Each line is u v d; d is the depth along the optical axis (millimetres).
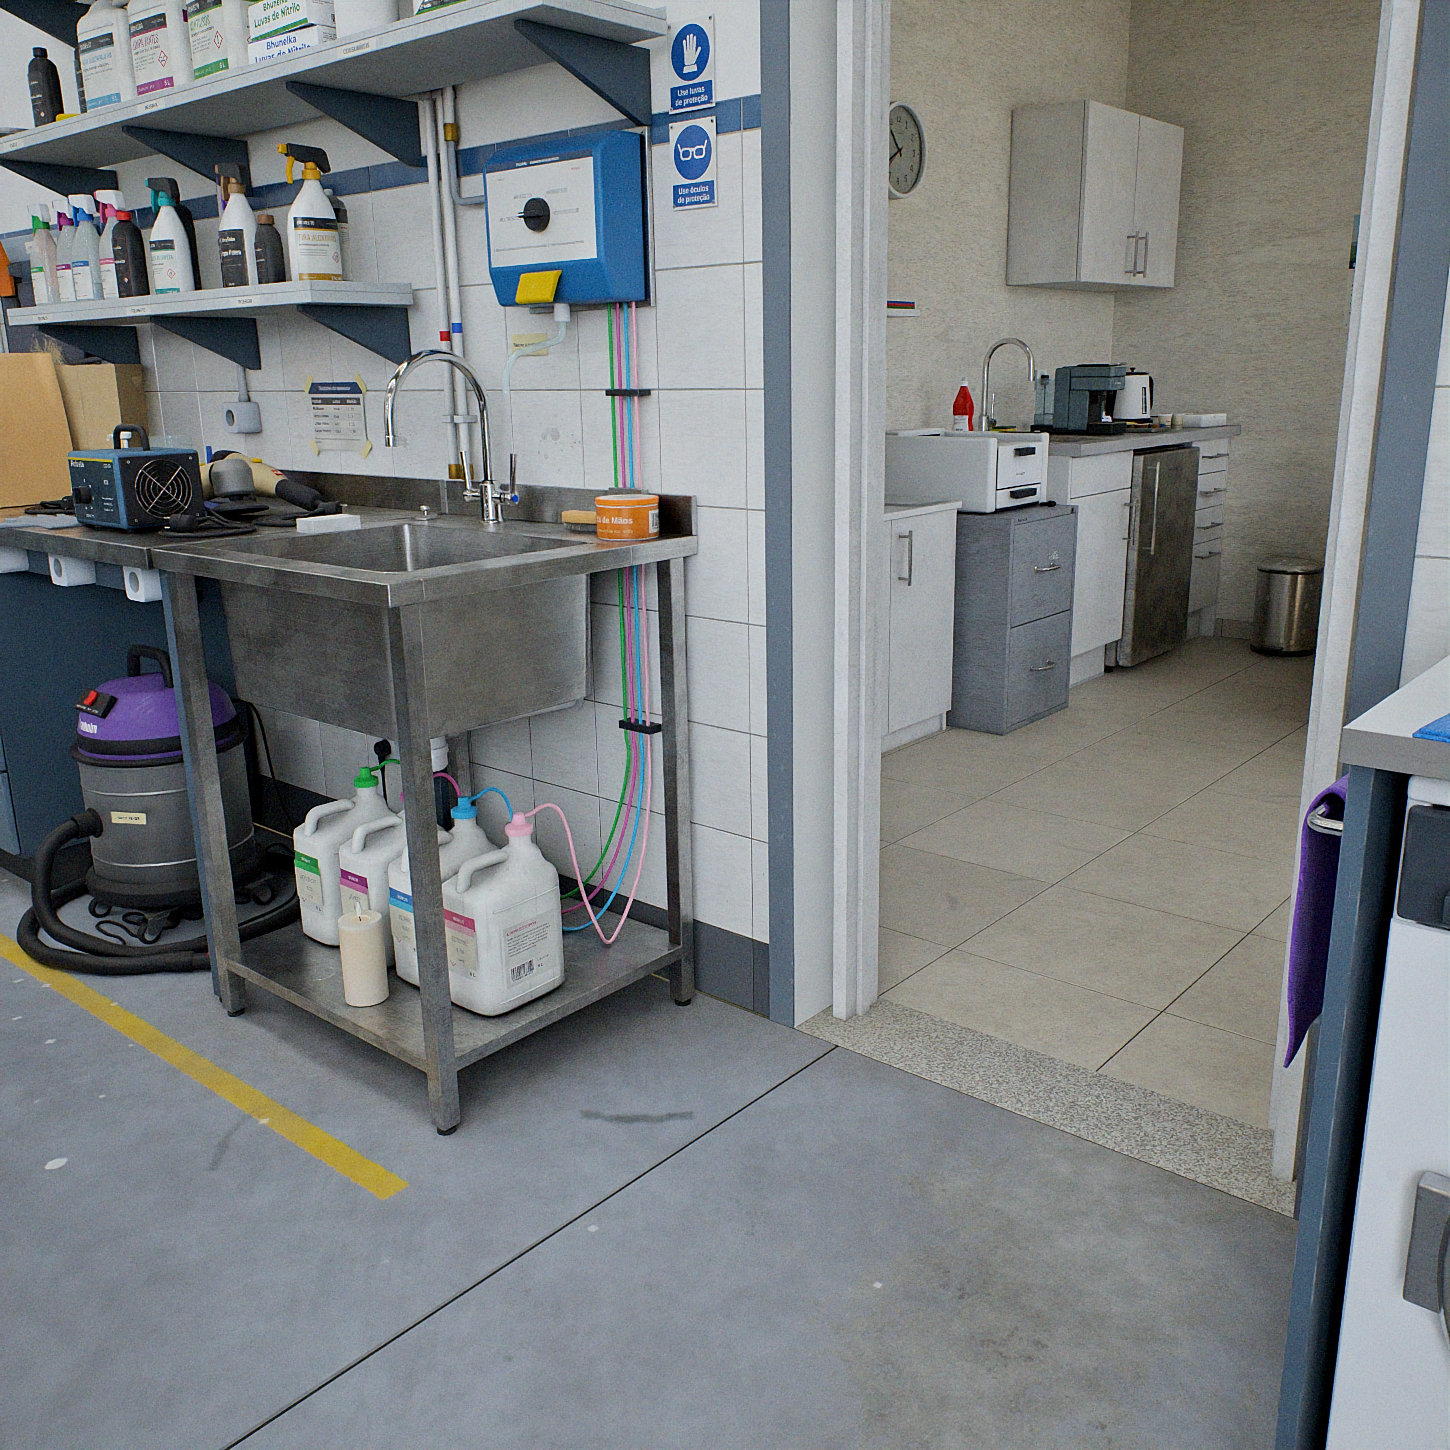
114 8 2852
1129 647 5086
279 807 3530
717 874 2507
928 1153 2061
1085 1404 1561
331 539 2485
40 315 3210
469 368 2484
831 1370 1621
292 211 2512
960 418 4779
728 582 2334
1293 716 4520
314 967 2446
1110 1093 2220
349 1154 2087
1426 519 1592
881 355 2231
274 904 3077
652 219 2264
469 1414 1563
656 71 2199
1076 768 3989
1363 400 1682
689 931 2519
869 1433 1524
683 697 2398
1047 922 2900
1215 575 5738
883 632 4022
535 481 2604
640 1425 1542
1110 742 4253
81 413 3241
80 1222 1931
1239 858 3250
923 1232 1874
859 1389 1590
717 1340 1674
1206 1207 1918
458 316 2605
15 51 3590
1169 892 3051
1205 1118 2142
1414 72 1578
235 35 2533
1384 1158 1184
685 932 2510
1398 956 1139
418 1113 2199
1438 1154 1152
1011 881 3133
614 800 2653
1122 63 5540
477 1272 1808
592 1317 1719
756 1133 2124
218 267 3171
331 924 2514
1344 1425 1264
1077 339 5623
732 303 2198
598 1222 1910
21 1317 1738
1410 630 1630
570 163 2208
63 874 3201
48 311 3180
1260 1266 1792
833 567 2324
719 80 2121
